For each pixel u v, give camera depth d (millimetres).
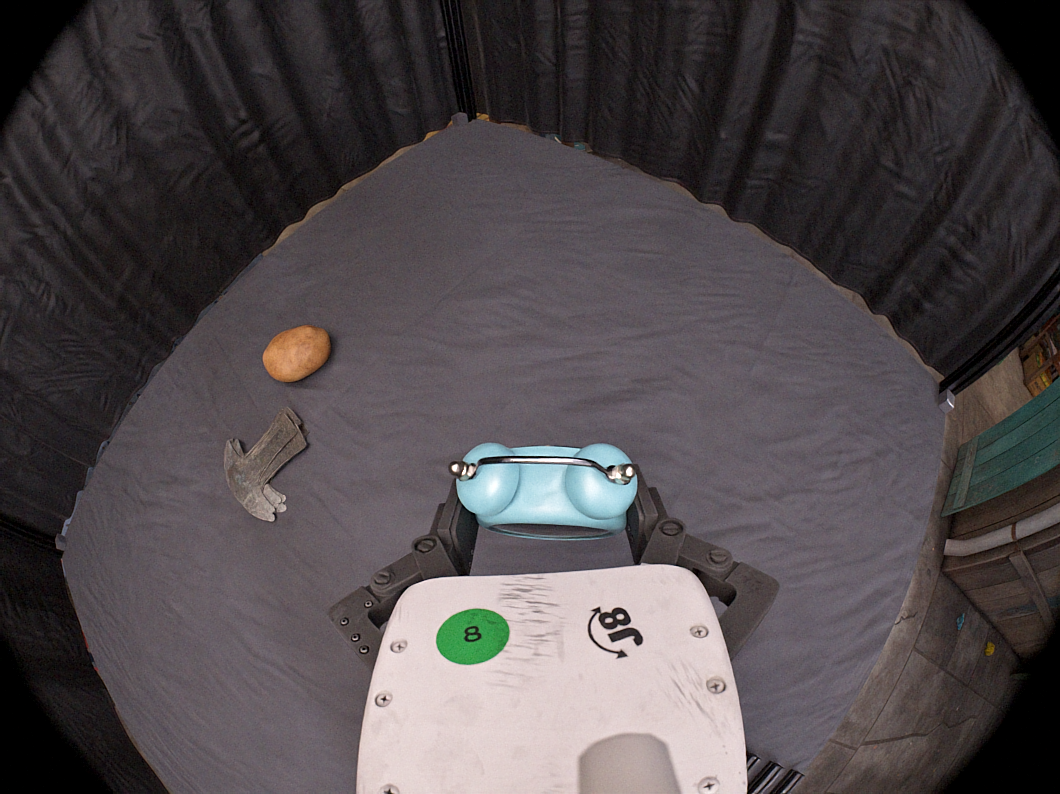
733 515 388
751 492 397
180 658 307
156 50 208
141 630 315
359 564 387
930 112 195
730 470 411
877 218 384
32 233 181
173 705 262
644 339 496
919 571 895
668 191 639
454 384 483
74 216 251
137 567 366
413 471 435
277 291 586
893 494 365
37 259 213
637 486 157
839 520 365
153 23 164
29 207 151
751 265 550
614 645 83
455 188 668
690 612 90
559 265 561
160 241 432
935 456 375
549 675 76
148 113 279
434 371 493
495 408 465
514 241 589
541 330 511
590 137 693
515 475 152
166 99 290
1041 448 418
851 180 387
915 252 363
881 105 260
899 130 260
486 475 149
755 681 295
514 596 105
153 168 349
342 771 261
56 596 262
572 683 73
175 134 348
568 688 72
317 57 459
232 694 295
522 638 88
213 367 526
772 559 359
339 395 486
